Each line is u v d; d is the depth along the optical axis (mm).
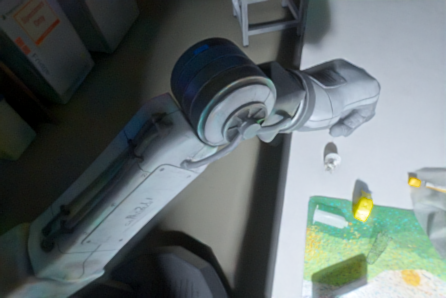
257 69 203
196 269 1056
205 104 189
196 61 204
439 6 843
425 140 591
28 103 1765
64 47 1909
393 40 780
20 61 1706
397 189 537
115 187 221
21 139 1783
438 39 762
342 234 498
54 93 1924
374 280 453
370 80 314
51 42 1804
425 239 480
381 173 559
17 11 1569
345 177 562
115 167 228
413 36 780
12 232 265
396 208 514
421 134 600
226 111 192
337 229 504
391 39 783
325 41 808
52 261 240
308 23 866
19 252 252
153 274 1061
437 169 552
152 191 236
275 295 457
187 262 1076
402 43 769
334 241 493
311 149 608
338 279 459
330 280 459
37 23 1693
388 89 681
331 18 868
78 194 237
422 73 699
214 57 201
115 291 880
